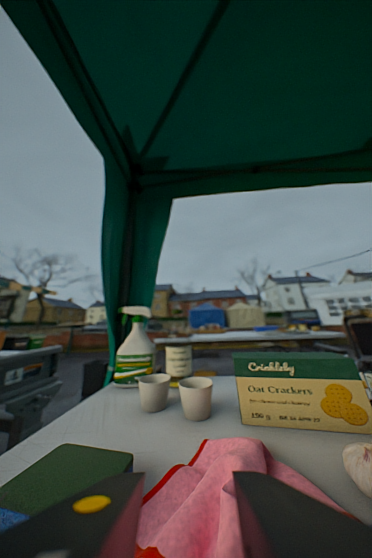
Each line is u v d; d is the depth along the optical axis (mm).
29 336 4164
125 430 257
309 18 647
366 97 832
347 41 687
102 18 584
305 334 1630
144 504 149
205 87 812
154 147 1026
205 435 239
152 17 608
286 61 736
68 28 588
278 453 203
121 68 701
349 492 155
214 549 117
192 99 848
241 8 642
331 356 281
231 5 639
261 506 51
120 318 741
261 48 711
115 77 721
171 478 168
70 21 576
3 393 647
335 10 631
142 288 848
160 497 154
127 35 628
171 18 623
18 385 692
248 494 57
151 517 140
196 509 132
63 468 162
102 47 641
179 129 951
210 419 278
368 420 233
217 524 128
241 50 718
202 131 956
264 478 68
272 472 170
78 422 283
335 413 243
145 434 246
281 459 194
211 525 126
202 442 220
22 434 624
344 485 161
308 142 1008
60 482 147
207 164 1114
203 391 283
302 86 797
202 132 960
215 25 676
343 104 853
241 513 61
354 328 931
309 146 1029
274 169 1028
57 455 178
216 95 832
